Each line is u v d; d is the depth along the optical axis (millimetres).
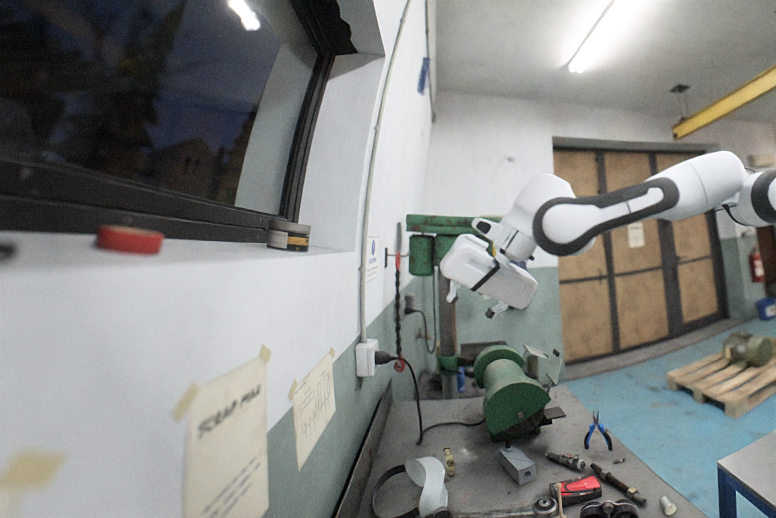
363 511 256
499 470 449
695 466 1039
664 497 339
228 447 114
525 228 553
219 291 172
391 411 629
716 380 1823
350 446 363
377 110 873
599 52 2766
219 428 114
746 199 543
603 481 419
